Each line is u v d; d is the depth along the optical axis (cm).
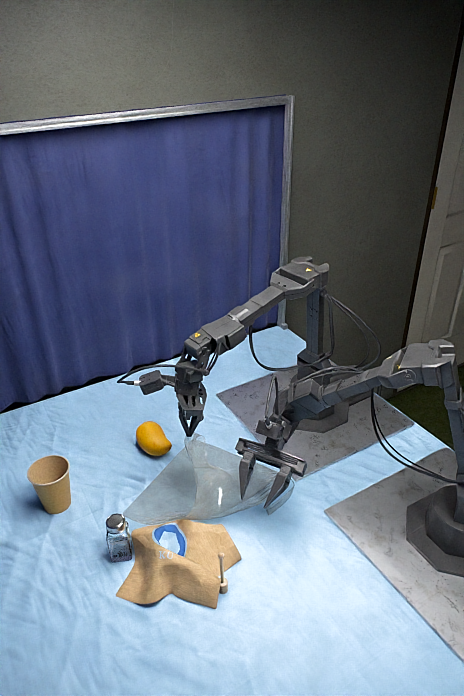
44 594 102.5
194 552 106.9
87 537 113.5
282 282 118.4
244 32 151.1
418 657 91.4
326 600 100.5
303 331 220.8
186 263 158.7
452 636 93.4
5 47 123.7
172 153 141.9
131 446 137.3
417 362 93.0
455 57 195.8
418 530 111.4
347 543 111.2
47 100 133.1
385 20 173.3
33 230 133.4
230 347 109.6
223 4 144.6
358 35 170.6
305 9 157.4
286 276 122.1
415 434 139.4
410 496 120.4
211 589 99.3
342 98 178.4
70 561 108.6
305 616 97.9
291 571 105.9
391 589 102.2
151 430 133.3
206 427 143.1
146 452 133.0
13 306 138.2
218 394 153.8
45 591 103.0
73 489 125.1
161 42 140.8
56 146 127.2
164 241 152.2
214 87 153.9
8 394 151.3
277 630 95.8
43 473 119.9
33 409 150.9
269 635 95.0
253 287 179.4
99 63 135.4
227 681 88.6
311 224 196.5
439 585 101.7
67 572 106.5
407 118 197.3
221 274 168.3
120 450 136.1
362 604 99.7
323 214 197.4
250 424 142.3
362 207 206.0
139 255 150.5
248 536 113.1
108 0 130.1
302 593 101.8
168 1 137.2
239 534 113.6
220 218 158.9
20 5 121.5
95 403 152.8
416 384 287.4
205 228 158.3
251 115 148.4
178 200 148.6
